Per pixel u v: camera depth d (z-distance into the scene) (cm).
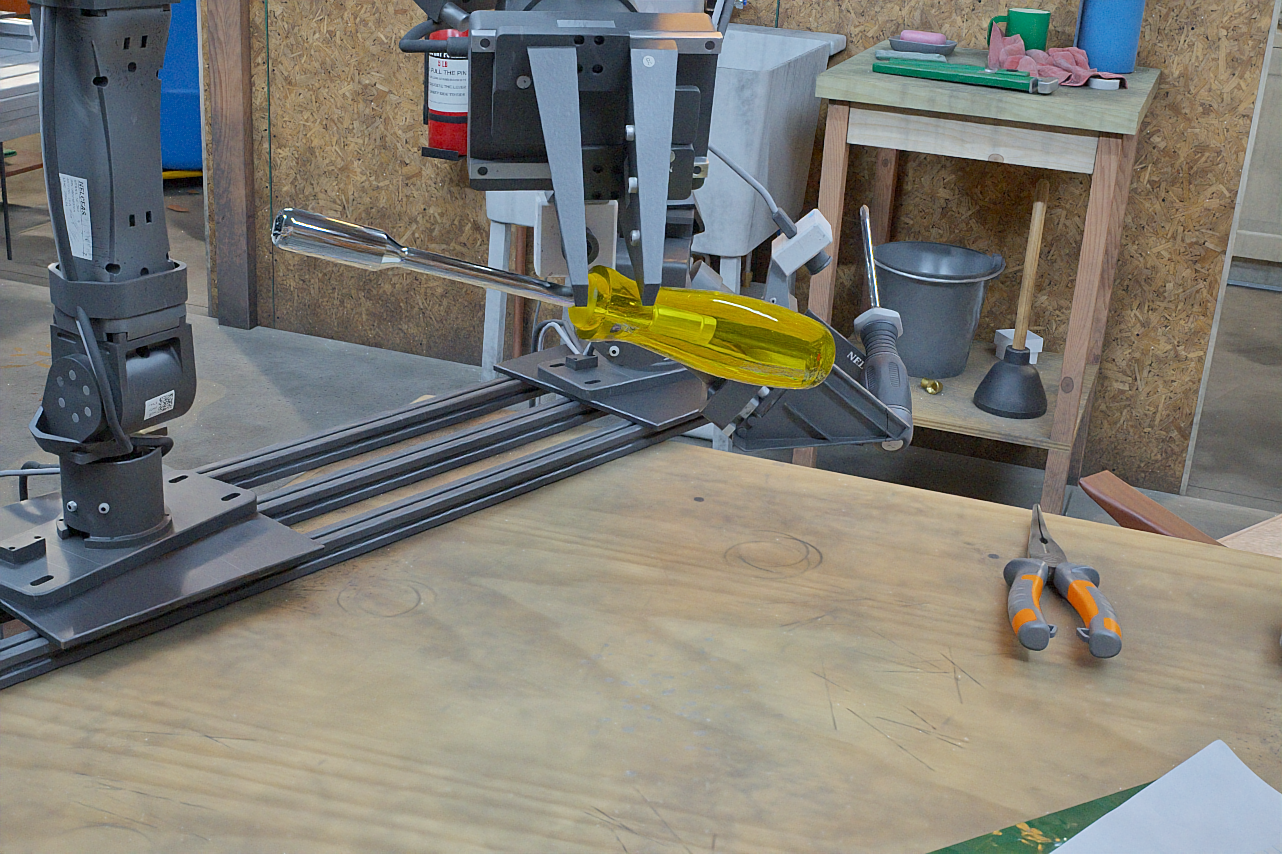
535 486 122.0
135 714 90.1
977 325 318.6
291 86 381.0
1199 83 311.9
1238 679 101.3
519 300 373.1
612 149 66.4
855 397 98.9
